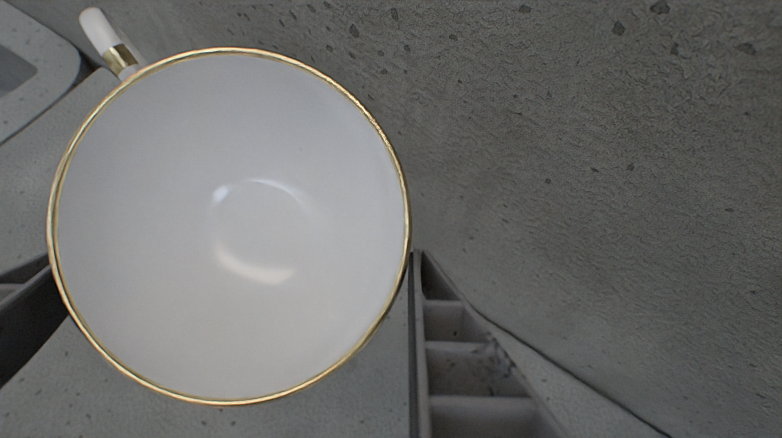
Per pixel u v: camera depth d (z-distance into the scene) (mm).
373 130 133
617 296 234
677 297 205
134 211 148
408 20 171
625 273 215
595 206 191
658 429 344
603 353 296
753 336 193
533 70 155
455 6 154
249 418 329
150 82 127
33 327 114
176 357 137
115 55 121
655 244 187
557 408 341
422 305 114
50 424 320
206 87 142
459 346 102
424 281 140
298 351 146
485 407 88
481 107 184
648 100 138
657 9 116
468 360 103
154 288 149
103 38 119
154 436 320
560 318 294
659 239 183
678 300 206
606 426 336
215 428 325
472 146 208
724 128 129
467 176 229
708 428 290
